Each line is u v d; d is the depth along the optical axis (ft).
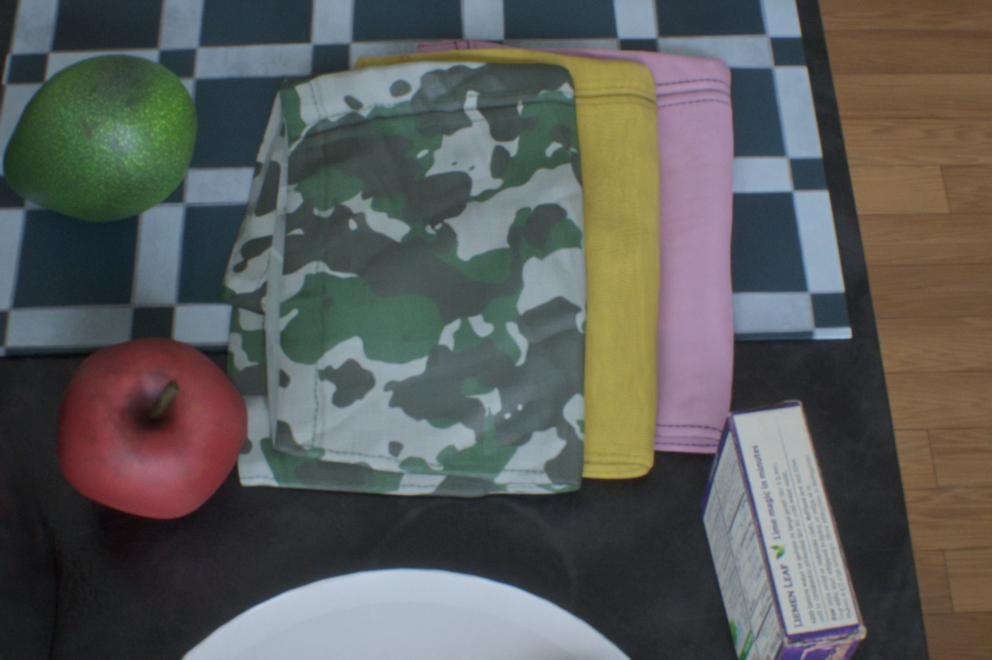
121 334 2.197
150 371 1.941
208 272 2.248
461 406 2.095
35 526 1.937
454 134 2.249
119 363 1.938
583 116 2.285
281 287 2.185
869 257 5.831
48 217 2.296
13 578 1.804
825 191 2.316
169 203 2.307
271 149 2.338
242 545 2.049
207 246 2.270
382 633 1.943
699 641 1.983
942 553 5.243
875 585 2.019
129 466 1.905
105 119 2.065
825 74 2.437
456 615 1.948
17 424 2.136
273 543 2.051
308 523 2.065
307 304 2.162
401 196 2.211
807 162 2.343
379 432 2.096
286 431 2.108
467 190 2.202
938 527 5.290
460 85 2.263
